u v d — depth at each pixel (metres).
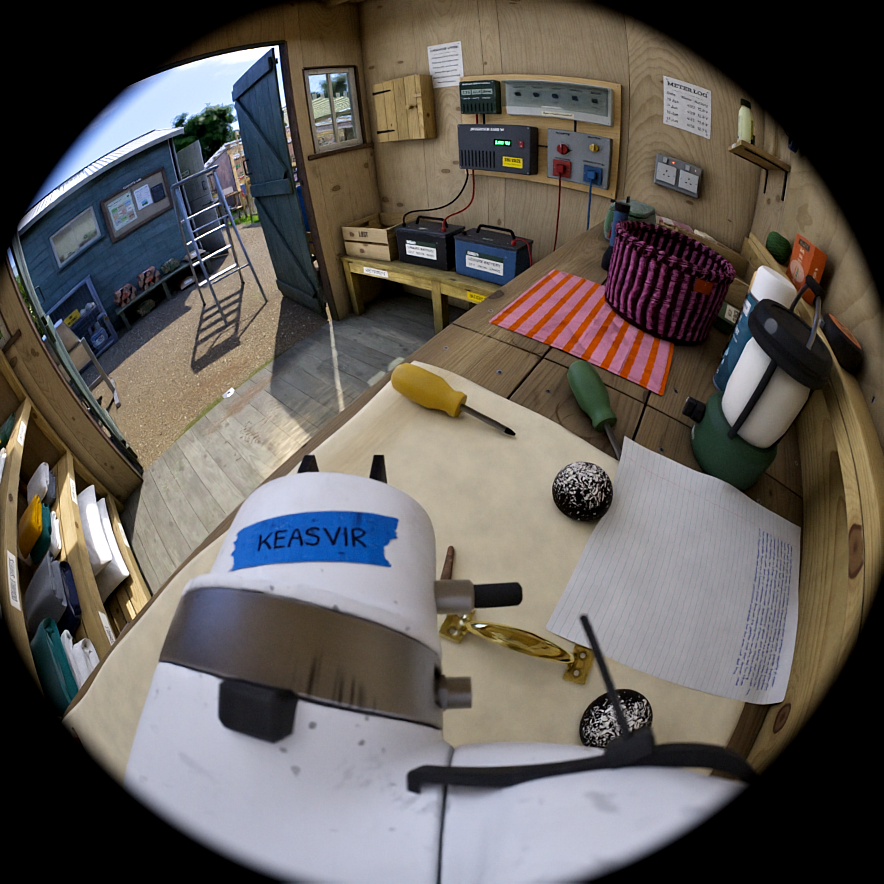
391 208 1.957
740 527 0.254
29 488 0.694
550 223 1.458
